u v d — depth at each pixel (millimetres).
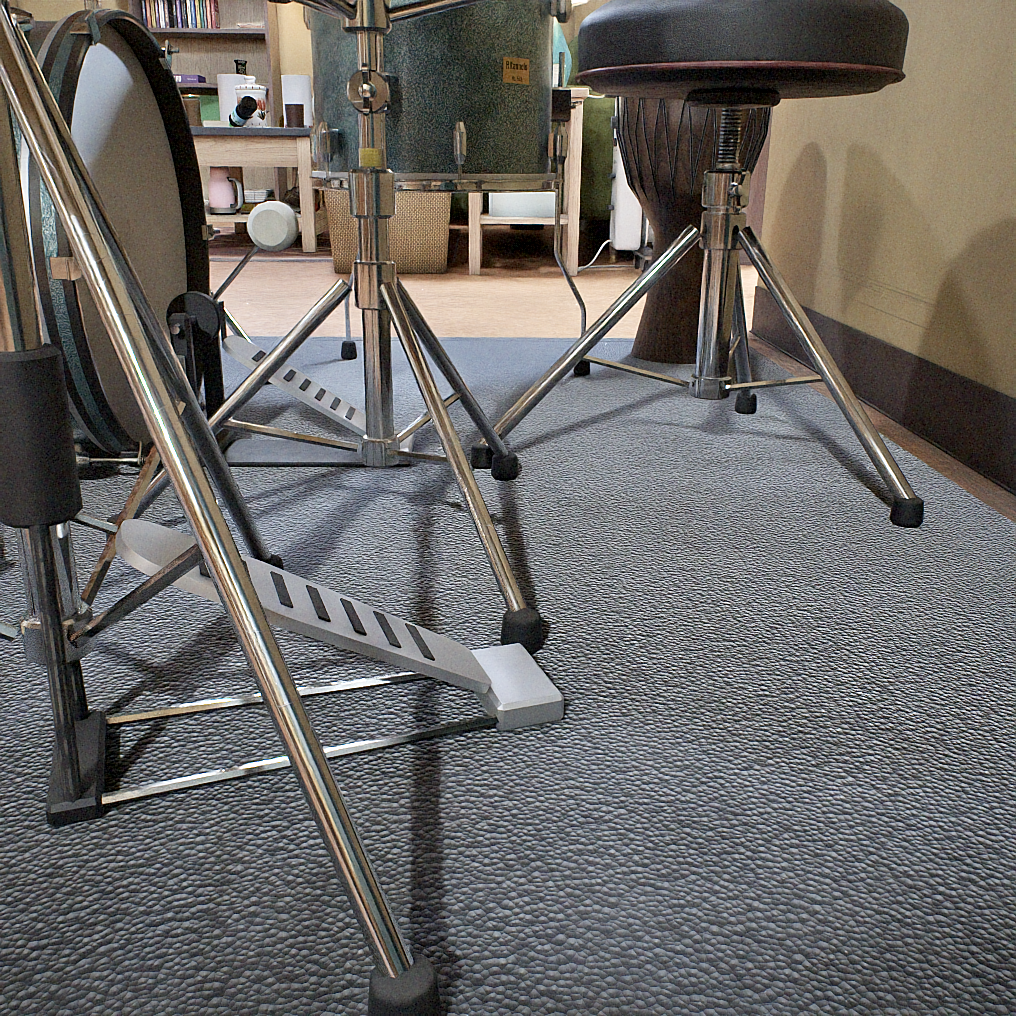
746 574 865
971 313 1207
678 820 540
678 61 920
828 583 848
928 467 1177
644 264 3219
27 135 420
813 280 1769
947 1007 422
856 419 1006
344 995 425
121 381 1089
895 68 967
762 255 1065
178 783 550
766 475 1141
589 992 427
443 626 762
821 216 1728
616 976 436
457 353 1846
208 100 5815
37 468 495
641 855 512
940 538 953
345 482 1100
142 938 454
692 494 1072
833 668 705
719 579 854
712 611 792
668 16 911
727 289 1113
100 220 548
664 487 1095
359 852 402
